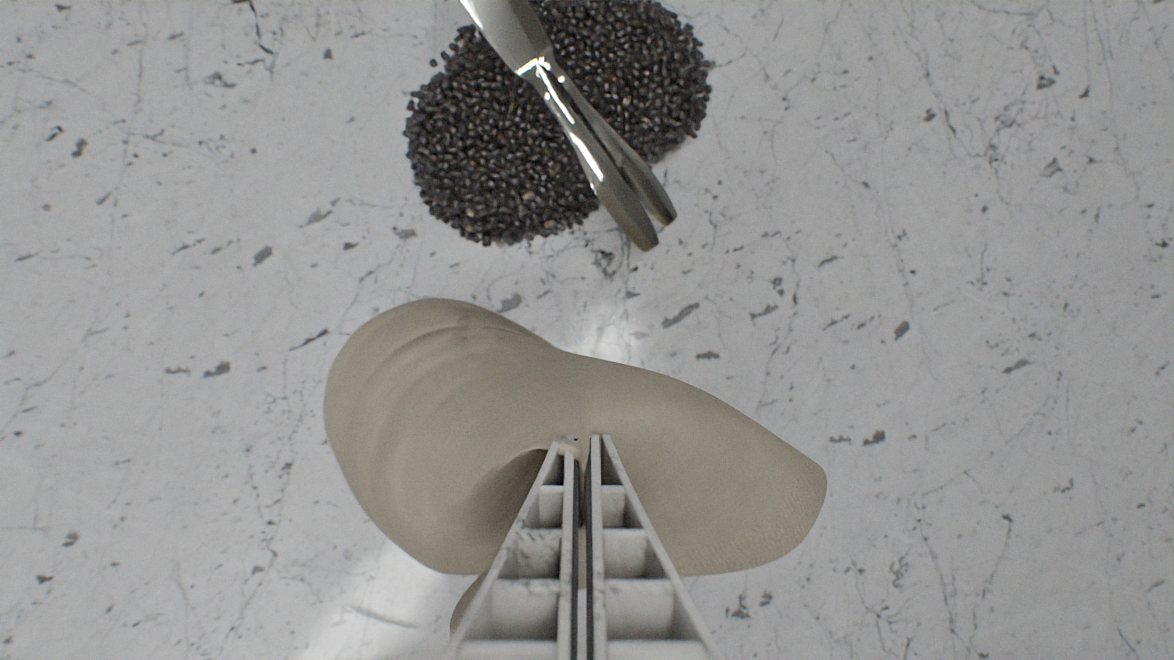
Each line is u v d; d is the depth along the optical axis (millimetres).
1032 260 469
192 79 435
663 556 137
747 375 442
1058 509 449
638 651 118
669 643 120
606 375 223
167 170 427
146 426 408
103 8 435
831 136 467
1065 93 487
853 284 456
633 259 445
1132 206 480
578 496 158
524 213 419
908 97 476
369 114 442
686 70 423
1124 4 499
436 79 392
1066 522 449
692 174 456
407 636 406
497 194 396
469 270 435
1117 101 489
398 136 442
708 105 462
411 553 336
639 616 133
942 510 443
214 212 426
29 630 389
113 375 410
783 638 424
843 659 426
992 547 443
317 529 409
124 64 432
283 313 422
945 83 479
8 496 397
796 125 466
